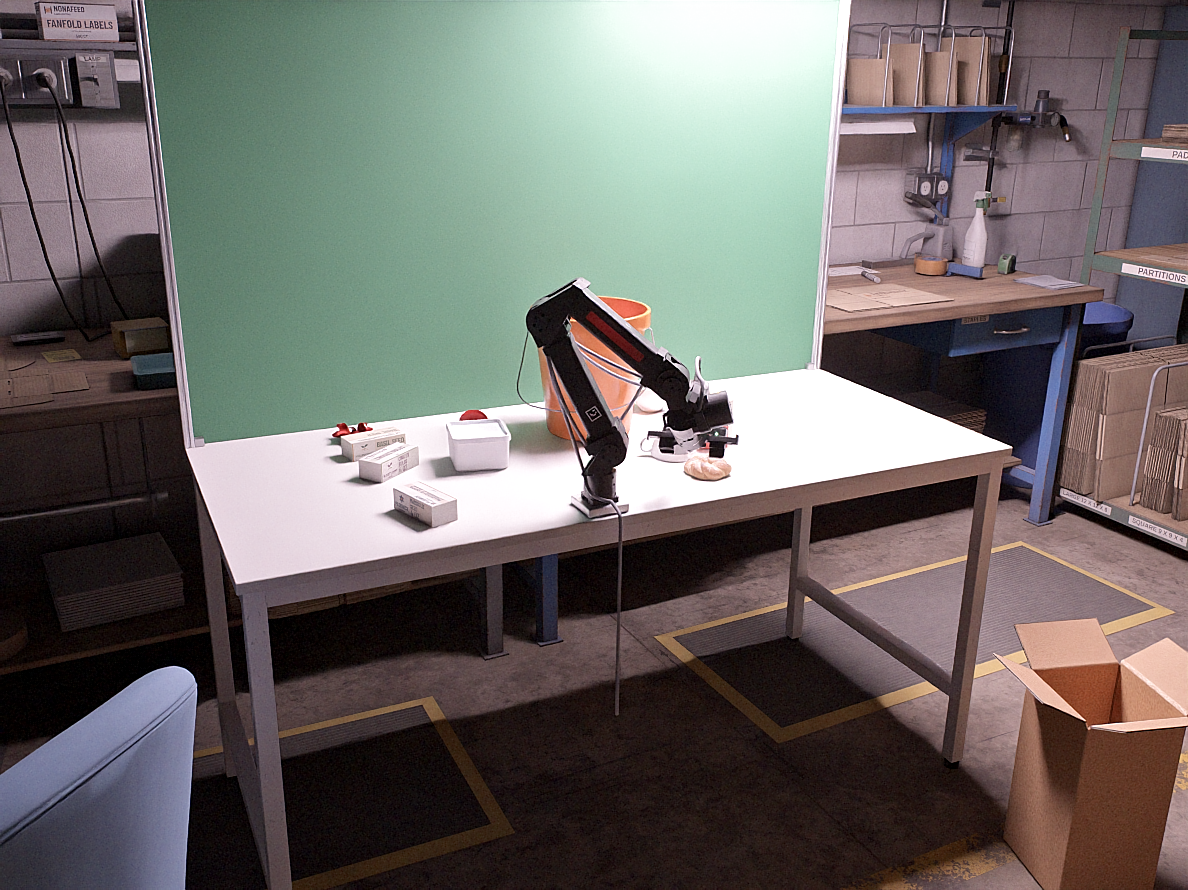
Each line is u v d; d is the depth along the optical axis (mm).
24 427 2348
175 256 2221
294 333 2369
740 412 2616
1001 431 4421
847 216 4176
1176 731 2137
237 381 2347
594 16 2448
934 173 4244
